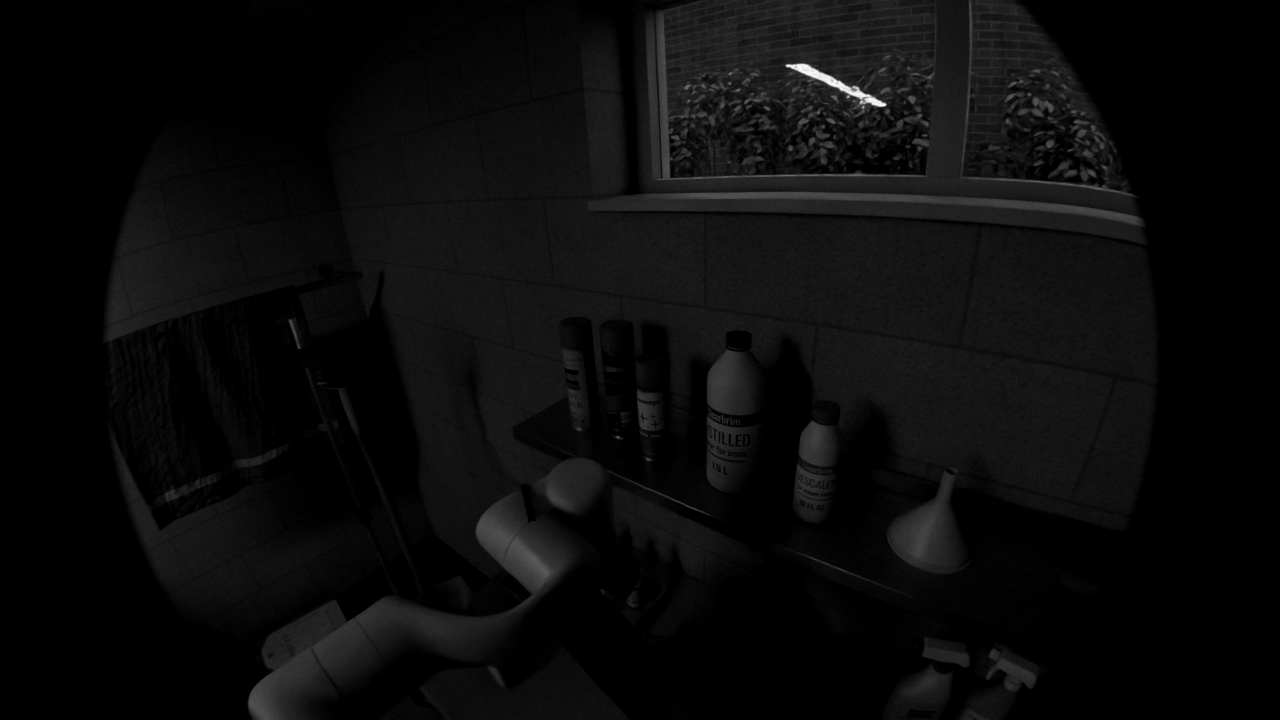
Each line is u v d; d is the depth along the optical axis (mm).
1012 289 546
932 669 674
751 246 752
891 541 626
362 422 1170
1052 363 541
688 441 907
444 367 1585
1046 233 501
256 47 1332
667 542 1158
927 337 633
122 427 1030
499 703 859
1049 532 588
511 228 1109
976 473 647
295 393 1451
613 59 886
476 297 1308
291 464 1441
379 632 347
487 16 922
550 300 1112
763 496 744
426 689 884
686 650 955
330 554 1916
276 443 1388
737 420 693
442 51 1046
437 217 1294
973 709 649
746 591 1043
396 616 360
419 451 2034
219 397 1251
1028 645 457
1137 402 479
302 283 1656
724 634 967
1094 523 551
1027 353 557
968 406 626
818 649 927
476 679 908
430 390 1726
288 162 1526
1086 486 550
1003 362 580
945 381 636
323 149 1611
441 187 1233
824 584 896
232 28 1091
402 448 2126
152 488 1120
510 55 922
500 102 987
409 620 359
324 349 1044
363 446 1183
